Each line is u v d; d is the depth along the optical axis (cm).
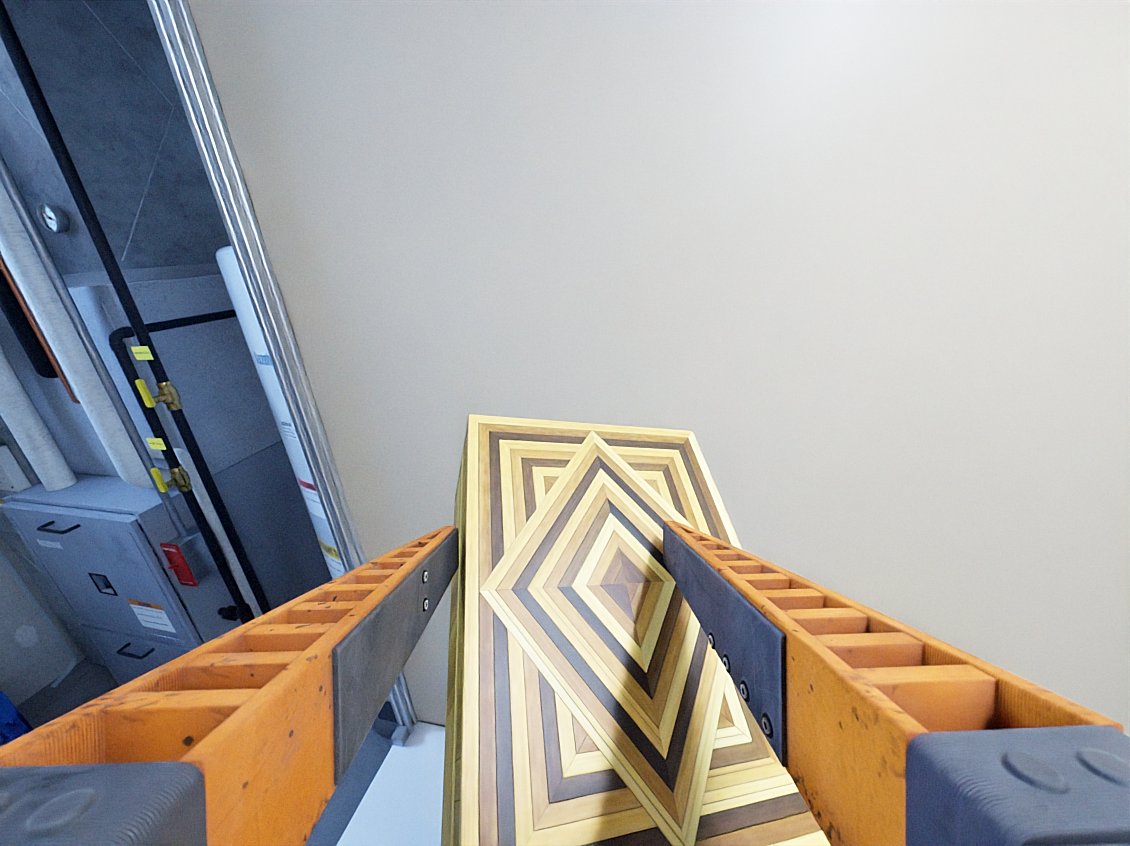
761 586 10.3
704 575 11.8
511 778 11.0
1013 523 35.5
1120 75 24.8
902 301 31.5
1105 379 30.4
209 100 37.0
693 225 32.7
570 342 38.5
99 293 97.1
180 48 34.6
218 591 119.8
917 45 26.3
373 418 46.9
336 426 48.5
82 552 112.4
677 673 13.9
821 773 6.7
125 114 99.6
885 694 6.1
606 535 16.6
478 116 33.3
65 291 86.9
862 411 35.0
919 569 38.9
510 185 34.7
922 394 33.5
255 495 129.8
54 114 88.4
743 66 28.5
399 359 43.3
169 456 99.2
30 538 116.6
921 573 39.0
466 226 36.7
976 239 29.1
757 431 37.6
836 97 28.0
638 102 30.6
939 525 37.0
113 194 97.8
